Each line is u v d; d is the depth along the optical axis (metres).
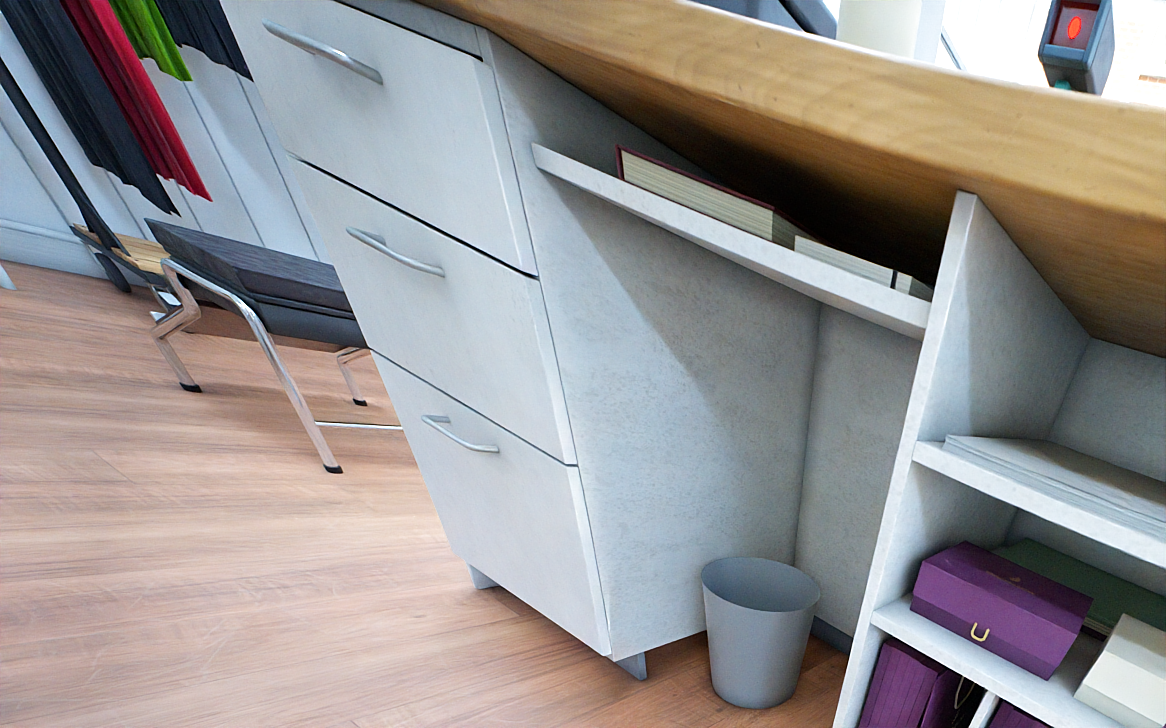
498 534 0.919
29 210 1.758
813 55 0.344
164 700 0.756
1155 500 0.511
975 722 0.565
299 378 1.736
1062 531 0.908
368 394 1.806
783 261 0.459
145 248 1.785
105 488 1.067
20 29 1.571
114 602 0.864
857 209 0.533
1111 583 0.829
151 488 1.104
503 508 0.865
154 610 0.871
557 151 0.569
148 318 1.742
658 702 1.009
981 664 0.532
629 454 0.781
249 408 1.481
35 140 1.722
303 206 2.115
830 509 1.163
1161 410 0.762
